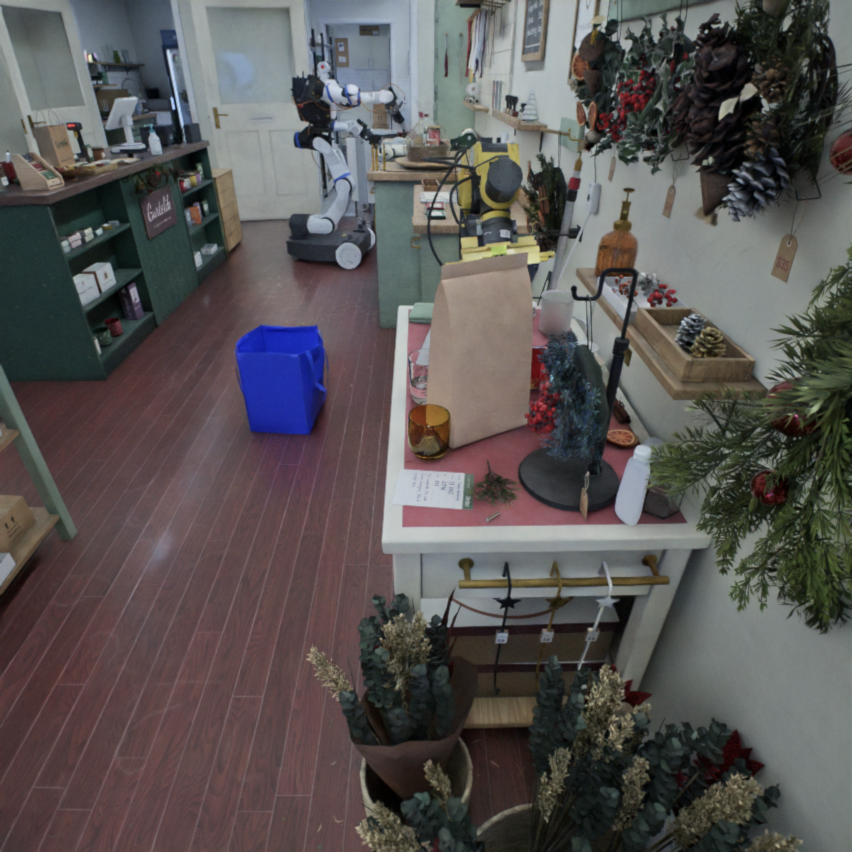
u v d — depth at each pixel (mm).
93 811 1152
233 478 2133
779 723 719
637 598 1010
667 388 767
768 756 740
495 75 3137
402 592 929
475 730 1320
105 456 2245
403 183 2930
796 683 687
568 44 1704
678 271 1008
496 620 1102
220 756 1259
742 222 803
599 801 726
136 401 2621
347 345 3169
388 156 3274
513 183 936
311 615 1599
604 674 799
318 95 3781
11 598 1629
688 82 864
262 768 1239
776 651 729
